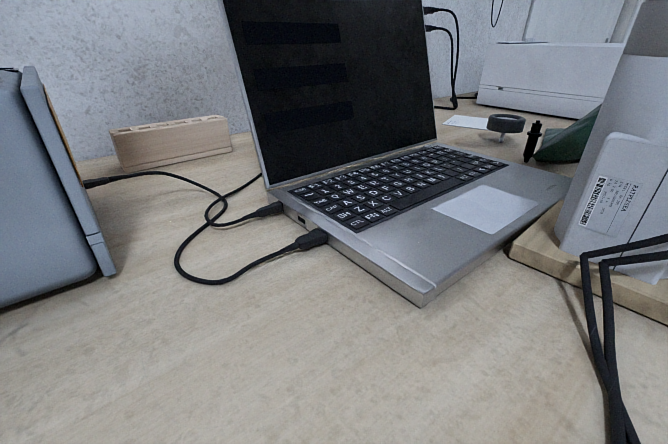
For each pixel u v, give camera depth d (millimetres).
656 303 219
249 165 492
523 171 428
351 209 331
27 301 241
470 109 860
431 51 930
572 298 244
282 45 363
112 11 475
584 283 225
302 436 160
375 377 188
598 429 163
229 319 226
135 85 527
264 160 364
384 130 468
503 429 163
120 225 338
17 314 230
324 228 302
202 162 504
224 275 268
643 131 208
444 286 243
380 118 461
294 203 347
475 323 223
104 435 161
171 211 364
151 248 301
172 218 350
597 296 246
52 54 453
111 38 486
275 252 278
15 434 161
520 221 313
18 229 211
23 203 207
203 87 591
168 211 364
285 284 258
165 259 287
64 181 216
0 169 195
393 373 190
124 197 396
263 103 356
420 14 488
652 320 225
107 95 509
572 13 1428
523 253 275
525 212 328
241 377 188
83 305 238
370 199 354
